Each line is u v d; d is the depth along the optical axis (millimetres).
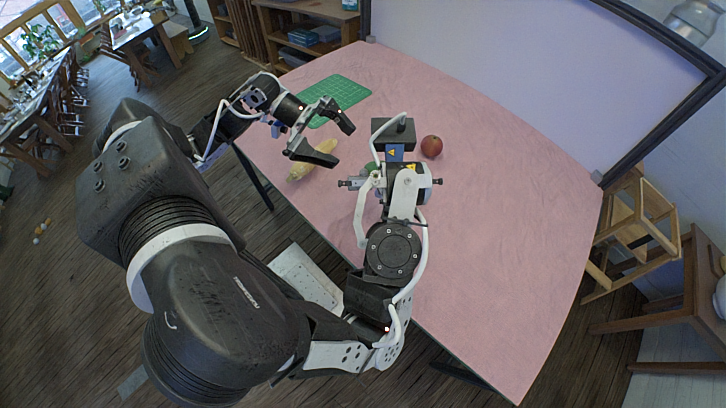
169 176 163
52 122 1724
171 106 2208
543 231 610
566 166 732
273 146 773
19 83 3042
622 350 945
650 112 420
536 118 793
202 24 3009
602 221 921
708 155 498
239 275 164
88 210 130
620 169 577
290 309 182
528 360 443
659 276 953
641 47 349
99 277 1264
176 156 184
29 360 847
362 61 1030
